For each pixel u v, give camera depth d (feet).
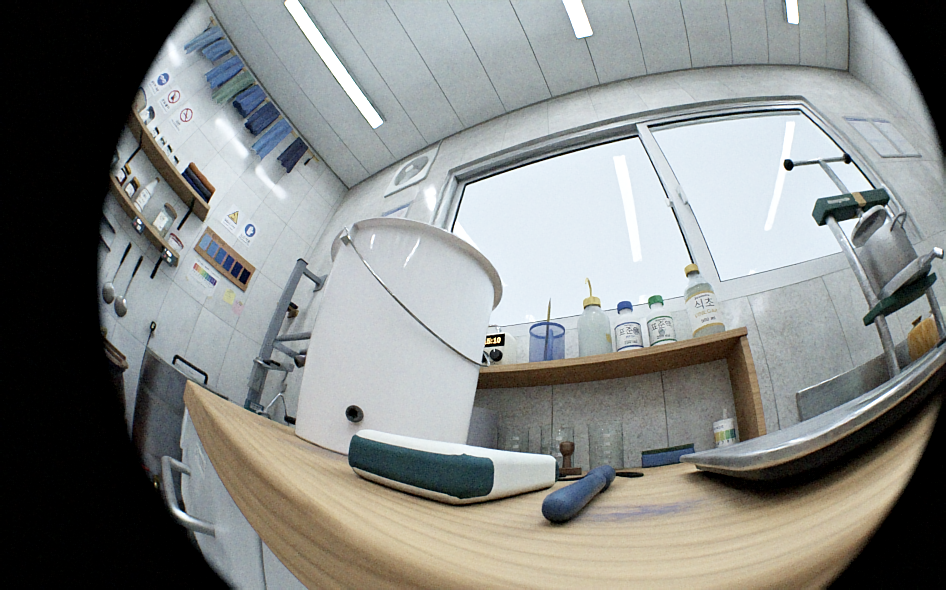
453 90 5.054
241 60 3.197
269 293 4.493
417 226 1.102
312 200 5.846
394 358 0.858
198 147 2.722
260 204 4.414
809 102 2.732
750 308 1.859
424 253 1.073
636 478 0.752
